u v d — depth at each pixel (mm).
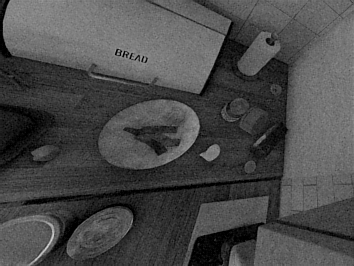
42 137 344
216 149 520
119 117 421
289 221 158
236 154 585
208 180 501
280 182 652
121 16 400
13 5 315
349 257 88
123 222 318
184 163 480
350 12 699
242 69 714
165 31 453
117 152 396
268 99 782
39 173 326
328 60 704
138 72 455
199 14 530
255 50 623
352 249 94
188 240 422
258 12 662
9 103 335
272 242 136
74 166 355
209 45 523
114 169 390
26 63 369
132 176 404
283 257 122
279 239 131
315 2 644
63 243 305
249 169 590
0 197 292
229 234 459
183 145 486
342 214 165
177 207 434
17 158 317
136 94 472
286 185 626
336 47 693
